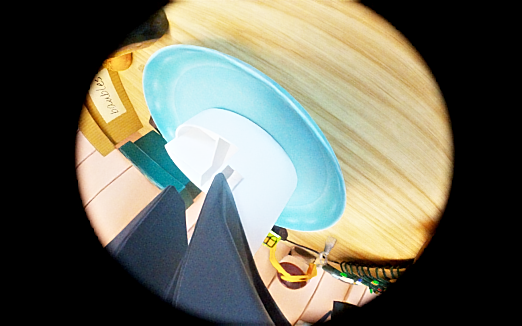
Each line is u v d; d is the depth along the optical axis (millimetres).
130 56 172
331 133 109
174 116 208
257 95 113
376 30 58
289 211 213
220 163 211
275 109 113
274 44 87
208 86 134
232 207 60
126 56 165
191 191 339
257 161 119
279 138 131
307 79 92
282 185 133
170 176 290
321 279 407
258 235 117
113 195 364
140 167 285
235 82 115
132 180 397
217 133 119
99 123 268
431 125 70
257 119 130
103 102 251
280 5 71
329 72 83
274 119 120
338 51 73
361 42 65
